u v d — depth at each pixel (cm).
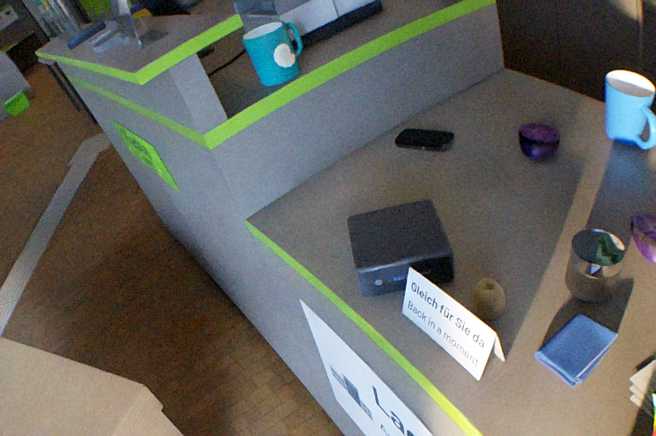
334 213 75.6
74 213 309.5
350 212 74.0
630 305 43.5
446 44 69.2
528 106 66.5
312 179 83.2
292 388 155.0
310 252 73.6
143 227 253.3
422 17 64.4
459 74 74.7
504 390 48.2
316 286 72.6
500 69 75.3
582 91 138.9
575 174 55.3
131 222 263.0
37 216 341.6
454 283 57.9
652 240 41.1
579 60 128.3
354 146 81.8
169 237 235.4
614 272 41.5
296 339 115.7
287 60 66.8
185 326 194.9
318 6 68.6
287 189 84.7
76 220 301.5
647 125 51.2
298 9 68.4
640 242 43.3
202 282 204.2
